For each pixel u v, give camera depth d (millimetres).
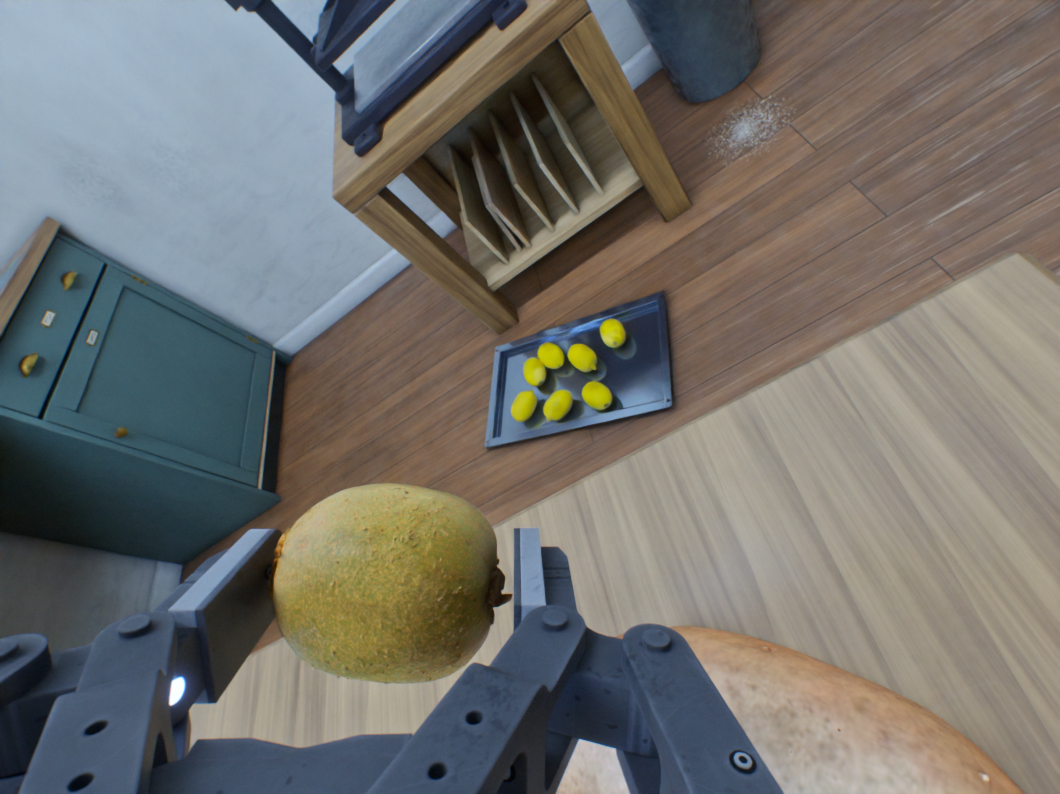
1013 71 1122
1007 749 138
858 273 1121
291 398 2222
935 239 1064
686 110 1632
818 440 195
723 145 1486
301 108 1658
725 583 191
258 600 131
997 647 147
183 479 1726
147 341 1826
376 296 2192
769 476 199
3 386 1404
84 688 86
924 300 196
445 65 1173
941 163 1123
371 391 1923
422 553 123
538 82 1519
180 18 1431
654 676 91
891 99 1254
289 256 2030
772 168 1360
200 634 109
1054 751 134
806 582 178
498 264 1577
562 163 1615
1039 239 964
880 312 1063
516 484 1383
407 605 119
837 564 175
